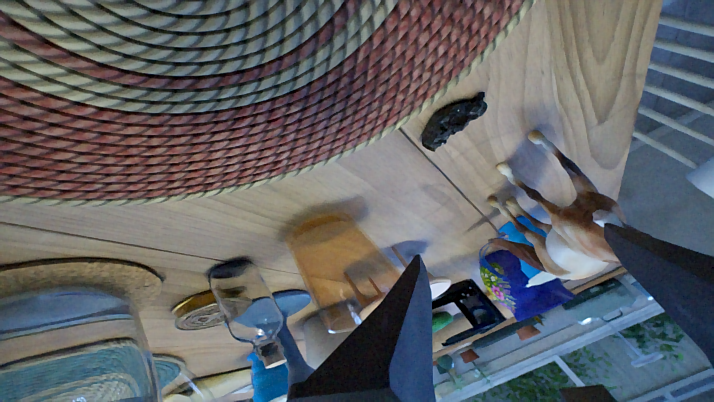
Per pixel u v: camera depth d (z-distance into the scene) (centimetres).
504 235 60.5
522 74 27.6
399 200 37.2
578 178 33.5
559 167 45.4
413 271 16.4
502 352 245.2
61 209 22.2
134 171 21.0
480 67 25.3
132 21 14.9
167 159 21.2
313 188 30.0
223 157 22.9
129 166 20.7
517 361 239.5
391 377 11.1
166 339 45.0
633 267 15.2
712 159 73.5
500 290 64.0
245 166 24.0
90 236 25.1
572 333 233.6
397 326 12.9
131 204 23.2
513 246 47.1
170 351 49.0
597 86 32.9
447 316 94.6
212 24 15.9
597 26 26.2
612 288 207.0
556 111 33.9
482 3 20.2
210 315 39.4
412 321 14.0
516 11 21.6
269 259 37.5
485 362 246.9
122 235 26.2
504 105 30.1
